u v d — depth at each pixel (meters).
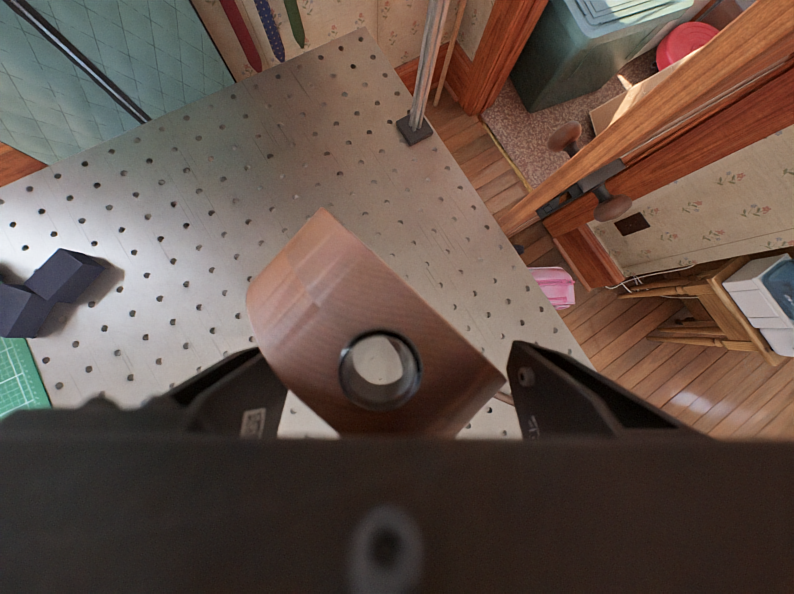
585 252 1.324
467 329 0.546
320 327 0.074
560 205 0.471
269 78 0.568
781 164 0.678
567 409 0.063
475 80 1.332
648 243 1.062
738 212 0.793
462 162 1.471
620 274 1.235
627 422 0.069
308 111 0.565
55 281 0.446
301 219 0.534
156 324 0.487
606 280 1.307
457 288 0.543
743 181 0.750
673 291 1.168
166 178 0.522
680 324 1.428
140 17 0.589
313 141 0.558
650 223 1.016
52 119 0.653
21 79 0.568
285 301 0.082
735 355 1.458
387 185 0.559
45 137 0.680
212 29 0.778
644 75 1.652
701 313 1.302
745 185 0.751
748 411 1.422
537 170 1.503
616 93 1.617
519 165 1.498
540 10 1.060
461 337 0.073
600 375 0.073
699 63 0.251
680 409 1.392
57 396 0.459
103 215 0.503
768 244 0.775
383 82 0.589
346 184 0.552
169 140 0.532
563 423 0.065
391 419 0.074
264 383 0.080
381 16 1.023
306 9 0.866
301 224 0.533
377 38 1.093
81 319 0.477
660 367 1.413
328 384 0.073
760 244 0.789
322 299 0.076
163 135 0.533
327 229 0.088
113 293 0.487
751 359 1.463
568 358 0.079
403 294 0.072
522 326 0.544
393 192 0.558
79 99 0.644
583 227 1.264
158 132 0.533
